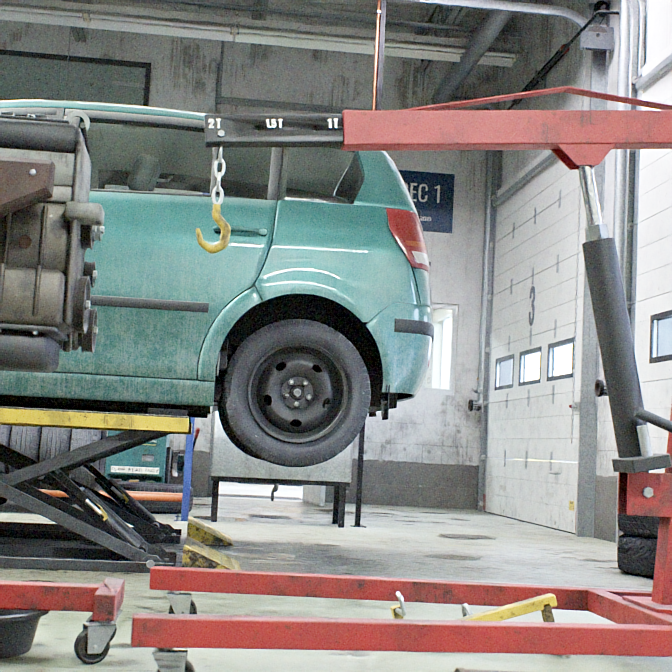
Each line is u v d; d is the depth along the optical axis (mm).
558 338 8913
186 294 4698
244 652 2905
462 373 11392
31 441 7389
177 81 11321
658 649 2565
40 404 5562
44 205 2771
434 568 5284
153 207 4759
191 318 4697
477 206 11568
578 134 3029
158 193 4791
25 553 4924
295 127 2947
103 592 2688
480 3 8341
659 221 7040
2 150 2785
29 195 2654
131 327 4675
